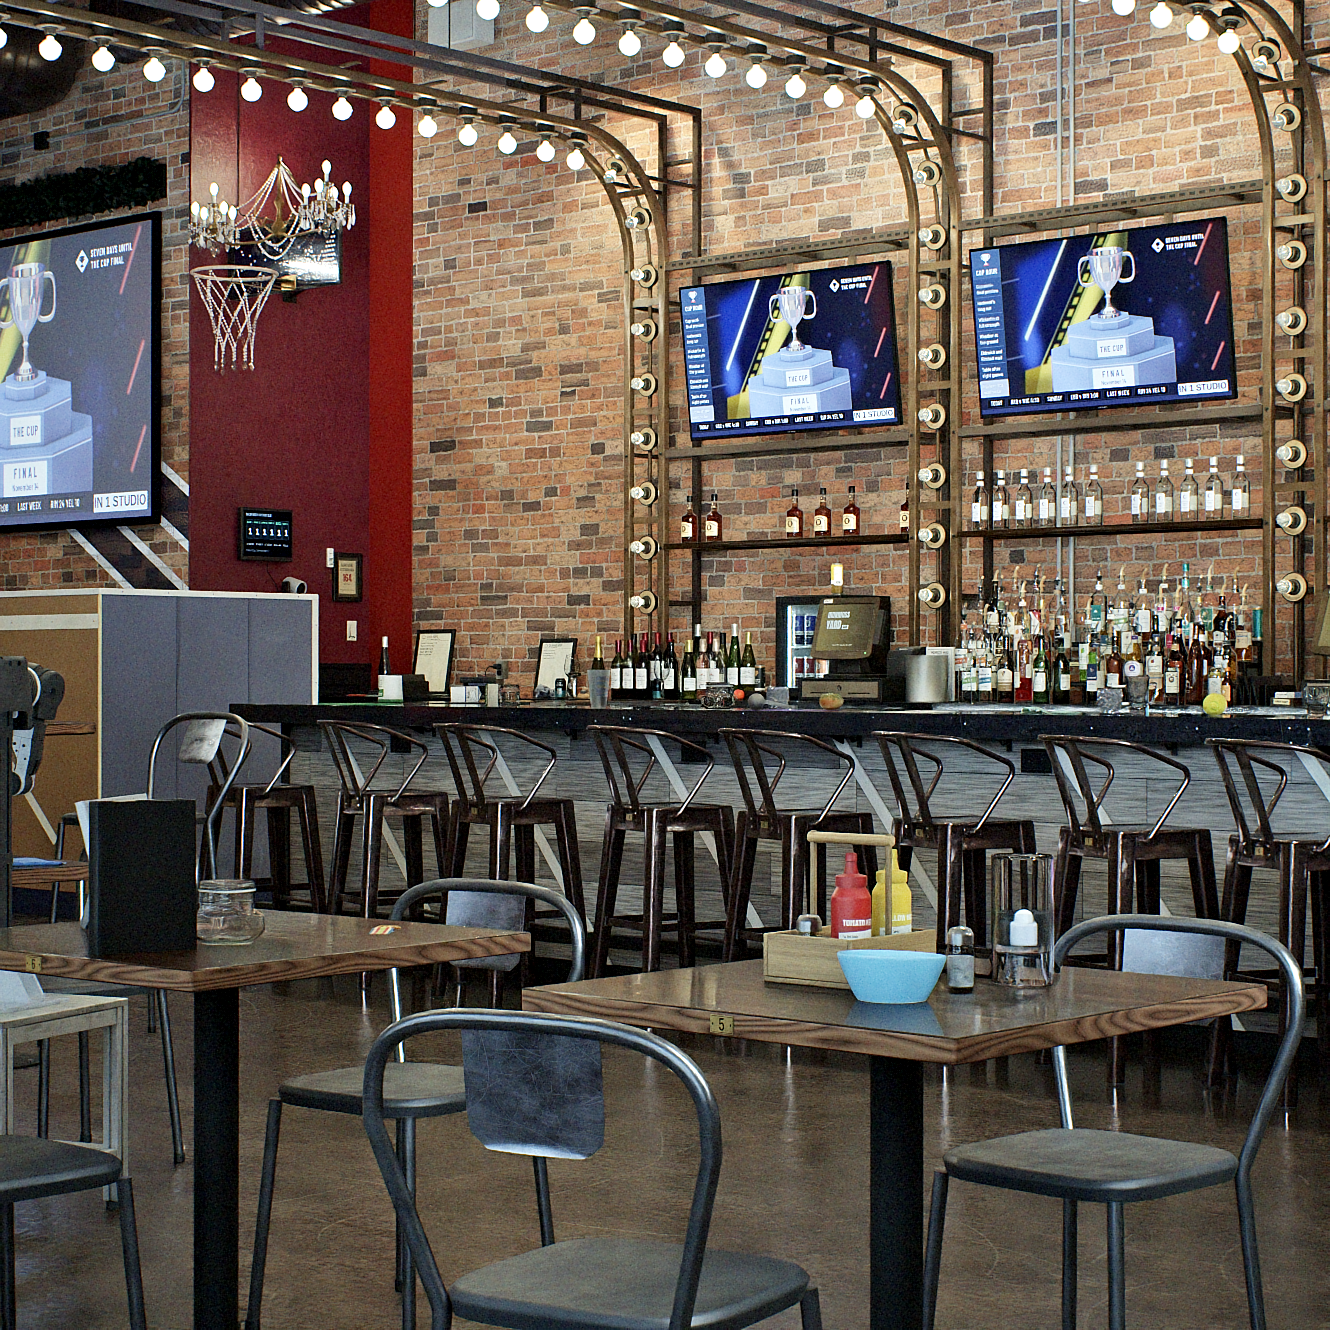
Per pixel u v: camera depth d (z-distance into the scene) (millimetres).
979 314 12284
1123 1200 3913
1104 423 11875
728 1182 6238
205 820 8525
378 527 15640
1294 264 11282
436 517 15319
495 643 14984
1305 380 11246
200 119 14776
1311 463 11542
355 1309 4992
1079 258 11886
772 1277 3287
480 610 15068
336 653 15505
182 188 14781
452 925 4658
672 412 14079
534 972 9977
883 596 13000
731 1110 7262
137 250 14943
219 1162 4455
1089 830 7907
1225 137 11835
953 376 12433
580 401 14539
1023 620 11879
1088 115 12324
